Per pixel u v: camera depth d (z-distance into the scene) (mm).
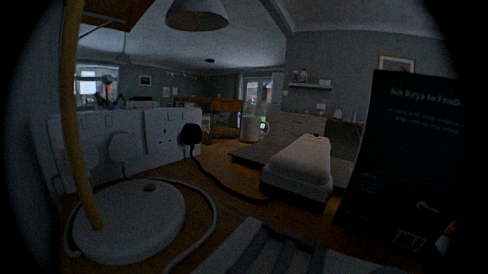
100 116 169
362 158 128
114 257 82
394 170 103
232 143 530
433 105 69
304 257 102
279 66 4298
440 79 59
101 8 259
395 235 99
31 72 98
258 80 5208
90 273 69
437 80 61
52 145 118
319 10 1352
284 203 205
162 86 4965
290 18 1669
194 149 364
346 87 1721
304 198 186
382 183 113
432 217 71
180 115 296
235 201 206
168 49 3176
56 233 107
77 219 99
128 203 142
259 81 5193
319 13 1413
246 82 5529
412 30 920
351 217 140
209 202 192
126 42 2422
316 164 183
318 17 1505
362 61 1490
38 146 121
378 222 115
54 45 185
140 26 1899
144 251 97
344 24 1453
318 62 1874
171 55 3657
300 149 254
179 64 4660
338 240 131
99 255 78
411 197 90
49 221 101
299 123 1841
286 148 256
